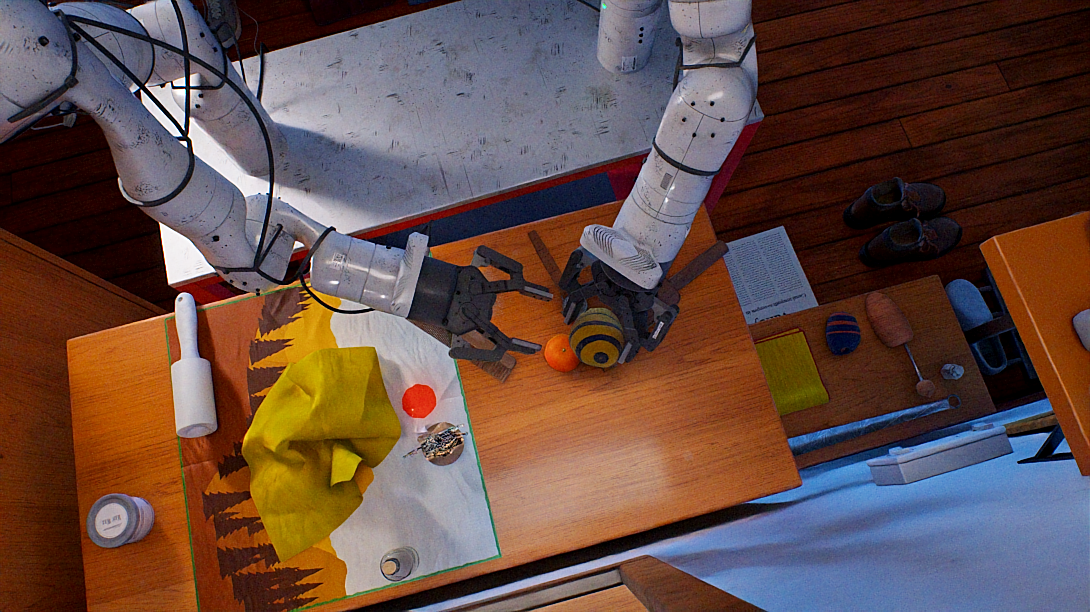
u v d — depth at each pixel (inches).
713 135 23.29
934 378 57.46
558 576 33.76
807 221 81.36
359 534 36.91
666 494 37.21
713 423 38.21
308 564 36.53
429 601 38.22
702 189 25.89
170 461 38.20
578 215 41.81
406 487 37.55
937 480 30.05
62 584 38.26
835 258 80.03
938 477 31.01
